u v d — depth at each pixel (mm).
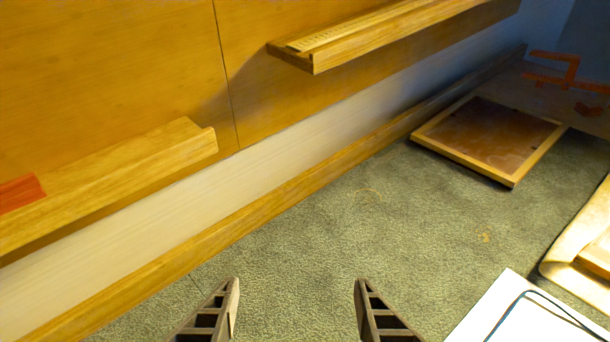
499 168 758
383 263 607
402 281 581
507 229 654
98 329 542
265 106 580
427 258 612
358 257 618
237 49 496
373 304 146
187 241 592
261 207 653
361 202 716
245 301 563
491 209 691
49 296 508
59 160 413
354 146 772
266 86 561
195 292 577
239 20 477
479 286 570
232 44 488
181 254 576
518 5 1025
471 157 788
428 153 827
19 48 342
